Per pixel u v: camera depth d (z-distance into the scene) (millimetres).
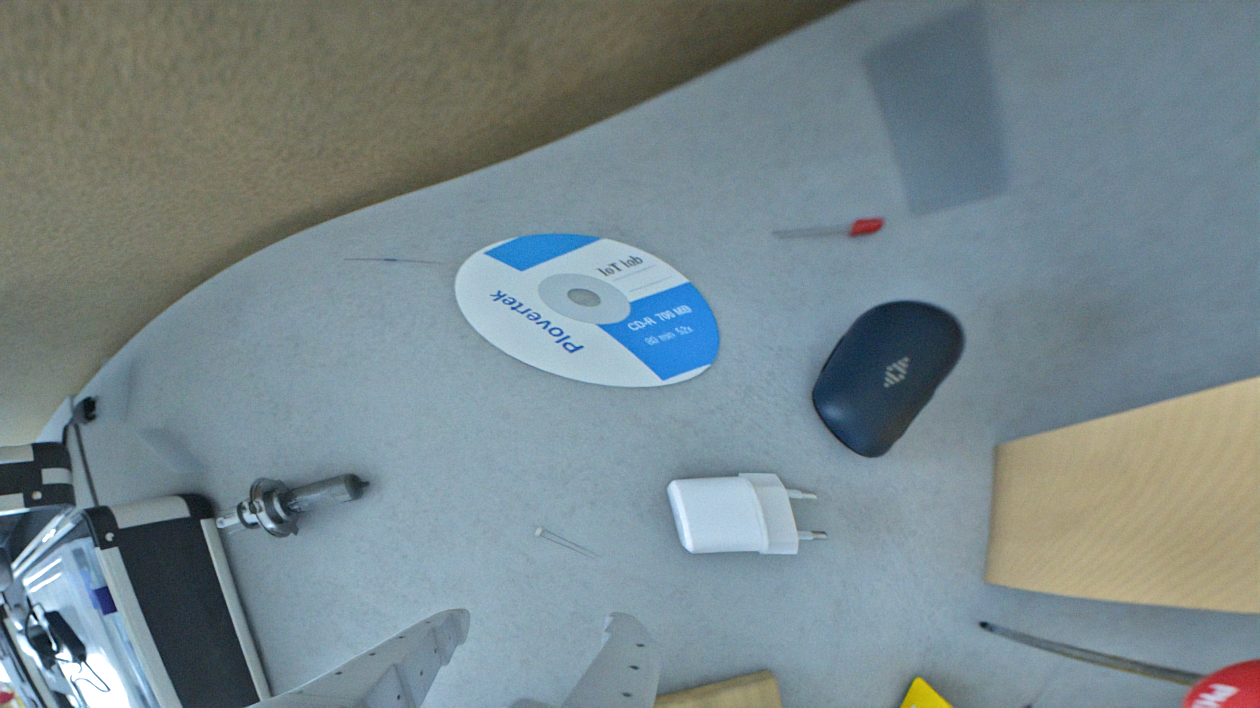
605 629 75
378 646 95
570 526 141
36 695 633
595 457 116
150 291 153
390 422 158
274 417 190
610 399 94
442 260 70
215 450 230
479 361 113
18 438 399
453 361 119
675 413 80
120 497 327
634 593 139
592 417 105
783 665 104
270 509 197
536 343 92
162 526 233
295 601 268
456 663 219
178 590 254
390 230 57
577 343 81
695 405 71
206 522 255
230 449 223
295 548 242
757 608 103
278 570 262
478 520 166
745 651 116
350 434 174
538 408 116
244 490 237
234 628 295
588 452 117
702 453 85
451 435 146
